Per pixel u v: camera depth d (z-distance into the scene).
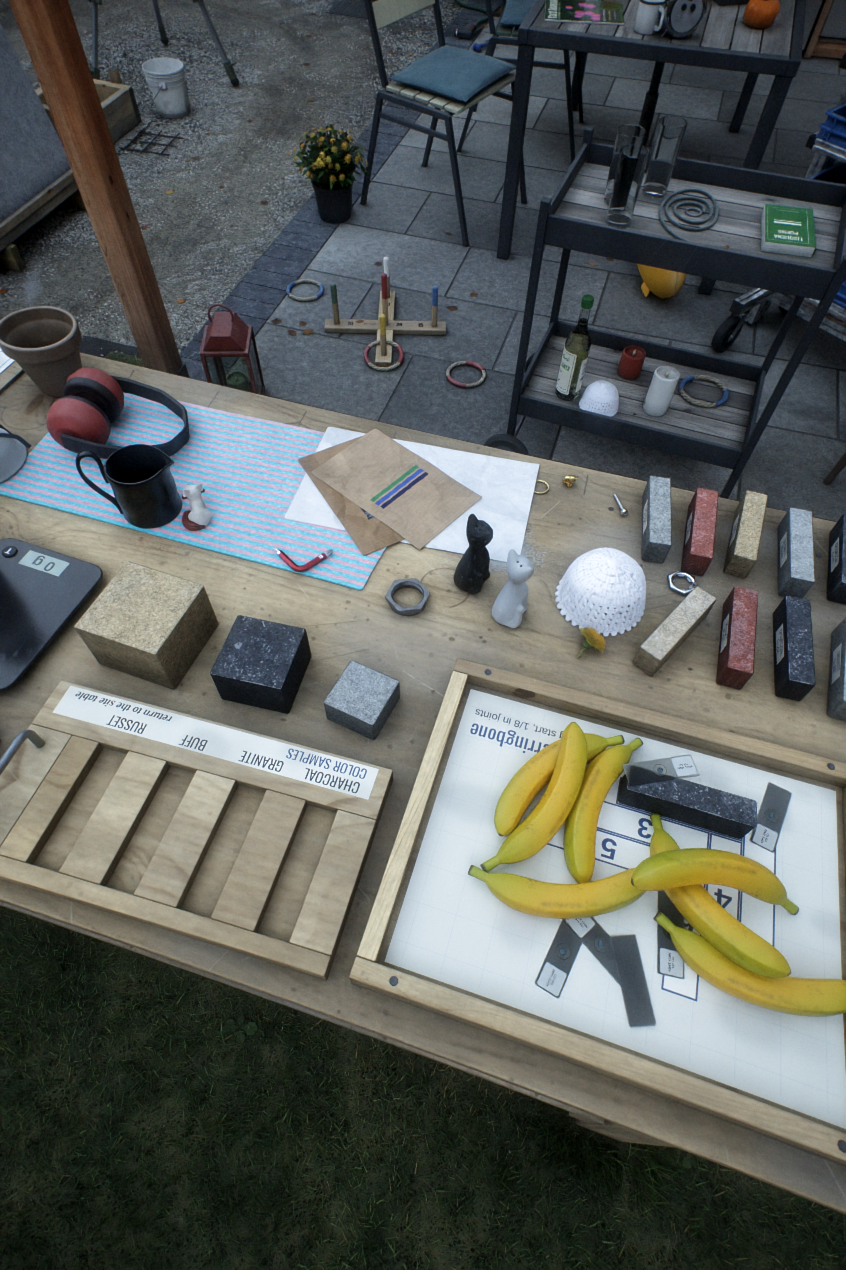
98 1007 1.404
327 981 0.667
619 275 2.951
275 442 1.081
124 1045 1.369
